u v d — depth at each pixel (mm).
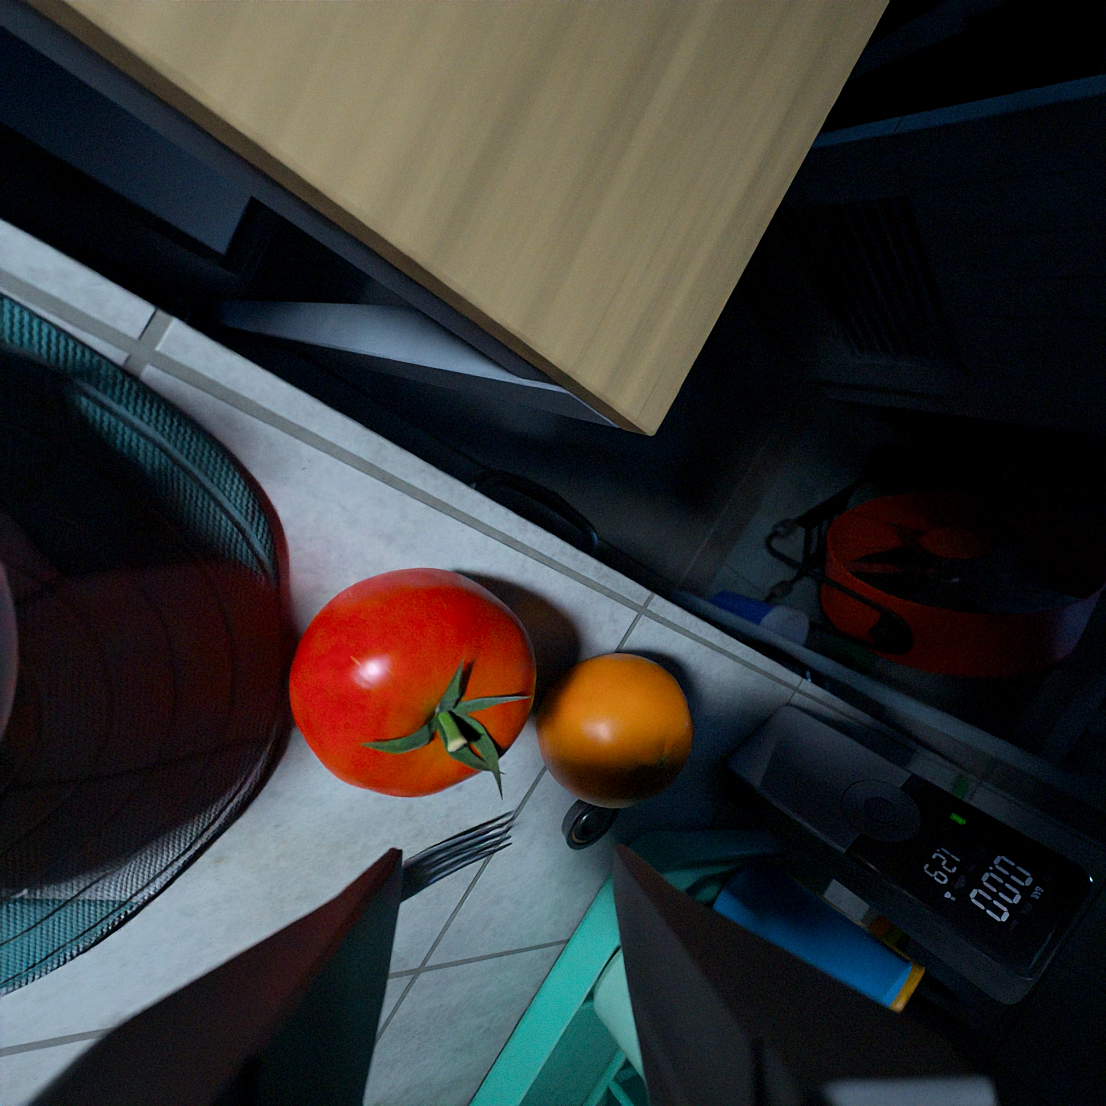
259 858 189
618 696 212
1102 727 2056
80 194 566
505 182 137
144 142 505
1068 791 1011
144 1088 58
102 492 125
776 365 1551
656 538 1531
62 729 138
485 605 152
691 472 1512
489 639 146
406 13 113
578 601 233
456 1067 320
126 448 125
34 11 100
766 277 1278
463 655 141
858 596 1576
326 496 157
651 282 173
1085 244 843
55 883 151
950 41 1466
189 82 100
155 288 637
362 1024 100
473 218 136
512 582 208
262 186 135
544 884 301
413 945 255
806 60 176
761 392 1557
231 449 139
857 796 330
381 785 145
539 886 299
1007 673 1505
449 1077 320
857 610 1645
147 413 125
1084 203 787
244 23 101
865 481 1989
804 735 368
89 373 117
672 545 1583
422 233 130
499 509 193
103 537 128
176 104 108
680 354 192
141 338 121
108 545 130
